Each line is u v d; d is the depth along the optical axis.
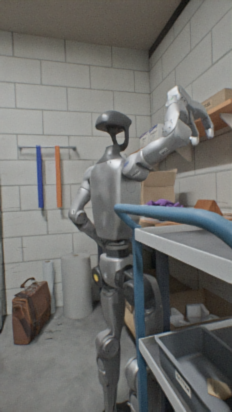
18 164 2.077
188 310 1.399
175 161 1.990
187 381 0.502
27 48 2.084
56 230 2.175
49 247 2.159
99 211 0.905
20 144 2.079
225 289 1.474
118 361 1.036
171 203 1.333
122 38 2.191
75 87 2.204
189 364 0.653
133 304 0.812
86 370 1.365
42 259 2.145
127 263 0.876
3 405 1.164
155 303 0.825
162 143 0.678
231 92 1.086
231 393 0.557
